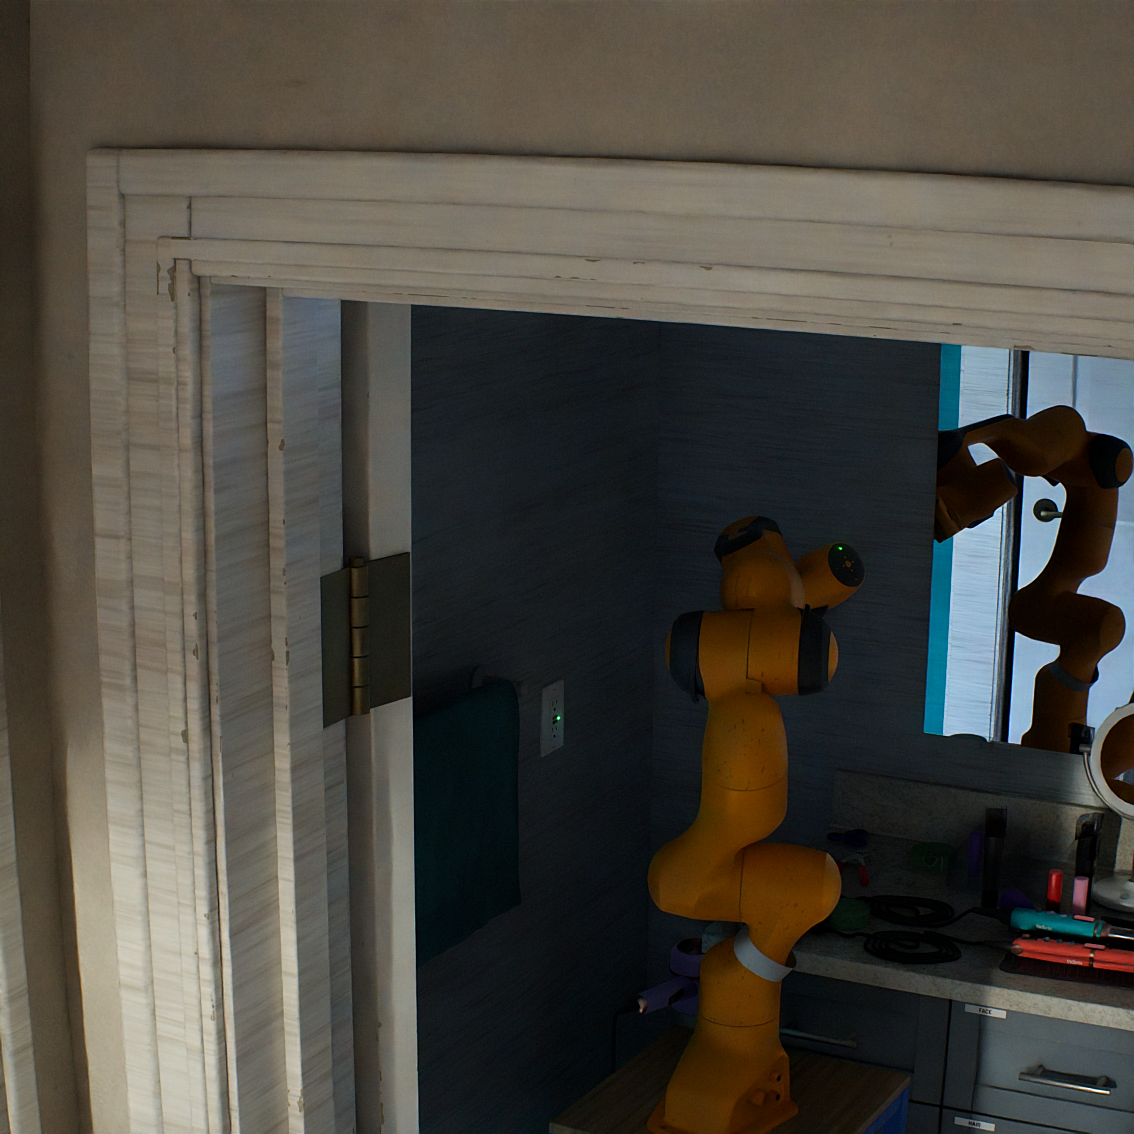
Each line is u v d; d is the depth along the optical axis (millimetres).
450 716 3122
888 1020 3239
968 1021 3170
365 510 1294
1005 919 3303
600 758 3771
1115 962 3147
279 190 1084
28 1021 1227
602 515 3671
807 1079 3127
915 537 3648
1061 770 3607
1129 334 910
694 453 3803
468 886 3205
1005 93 924
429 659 3228
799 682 2850
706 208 982
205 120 1115
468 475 3267
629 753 3872
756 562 2931
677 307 1015
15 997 1215
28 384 1196
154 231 1129
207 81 1110
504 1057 3585
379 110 1067
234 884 1214
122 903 1225
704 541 3828
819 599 3250
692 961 3435
